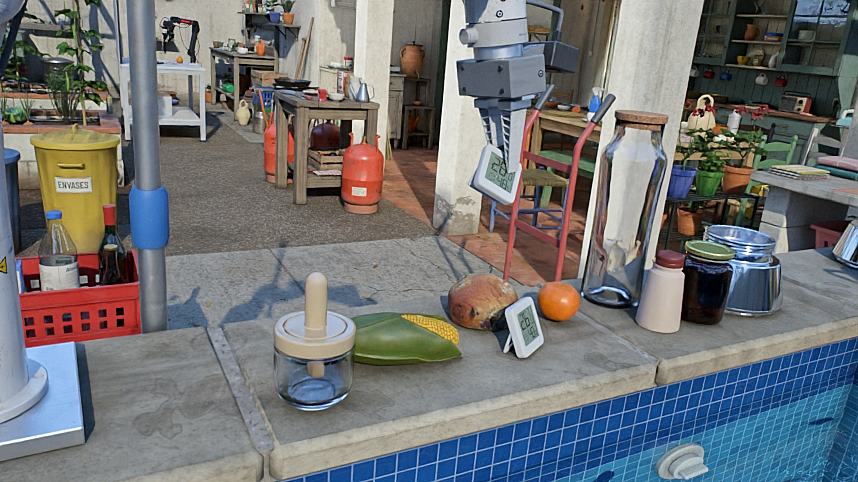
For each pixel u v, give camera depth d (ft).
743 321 3.186
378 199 15.475
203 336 2.551
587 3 28.329
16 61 20.893
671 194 10.358
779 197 9.780
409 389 2.305
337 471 2.113
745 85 22.122
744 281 3.202
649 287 2.976
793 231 9.948
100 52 30.869
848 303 3.600
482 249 13.555
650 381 2.660
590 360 2.642
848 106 19.127
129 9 2.156
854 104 19.087
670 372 2.706
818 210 10.097
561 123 16.778
